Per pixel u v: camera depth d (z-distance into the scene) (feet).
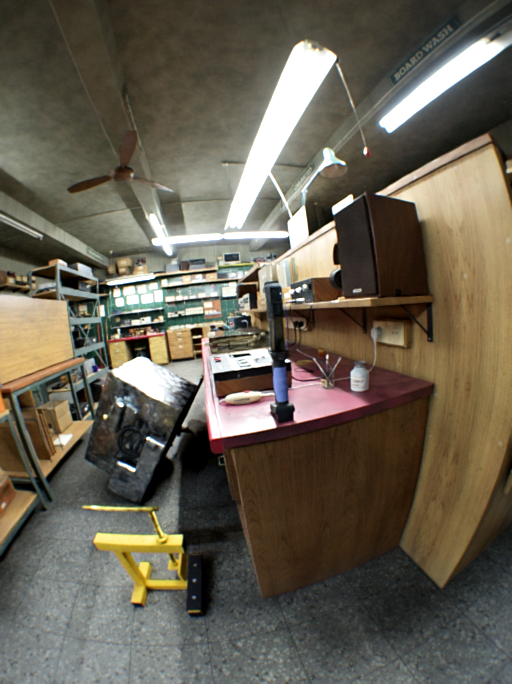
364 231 2.076
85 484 4.702
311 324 5.365
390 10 1.691
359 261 2.248
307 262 5.100
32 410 4.564
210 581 2.550
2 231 8.401
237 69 3.907
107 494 4.452
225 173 9.538
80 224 11.327
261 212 14.853
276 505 2.061
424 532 2.275
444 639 1.011
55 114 3.633
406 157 7.914
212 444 1.824
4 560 1.884
